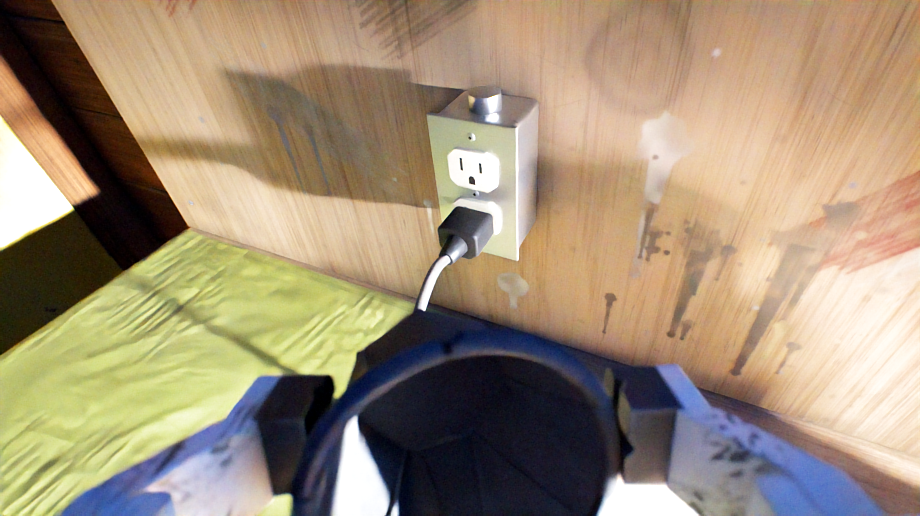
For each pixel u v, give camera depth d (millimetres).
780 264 311
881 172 253
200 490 75
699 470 82
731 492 77
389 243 477
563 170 336
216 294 543
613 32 265
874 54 223
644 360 429
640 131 294
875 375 336
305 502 73
